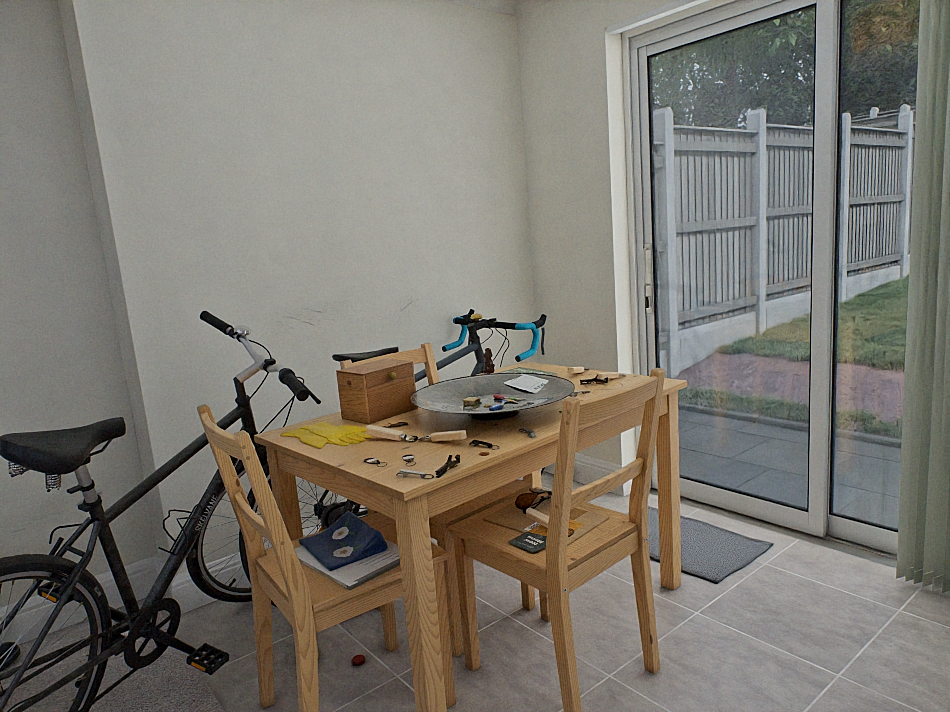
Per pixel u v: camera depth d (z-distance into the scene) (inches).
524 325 106.60
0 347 86.12
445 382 84.09
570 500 61.27
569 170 120.11
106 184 84.07
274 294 99.29
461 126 118.00
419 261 115.10
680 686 71.75
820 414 97.50
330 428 75.95
